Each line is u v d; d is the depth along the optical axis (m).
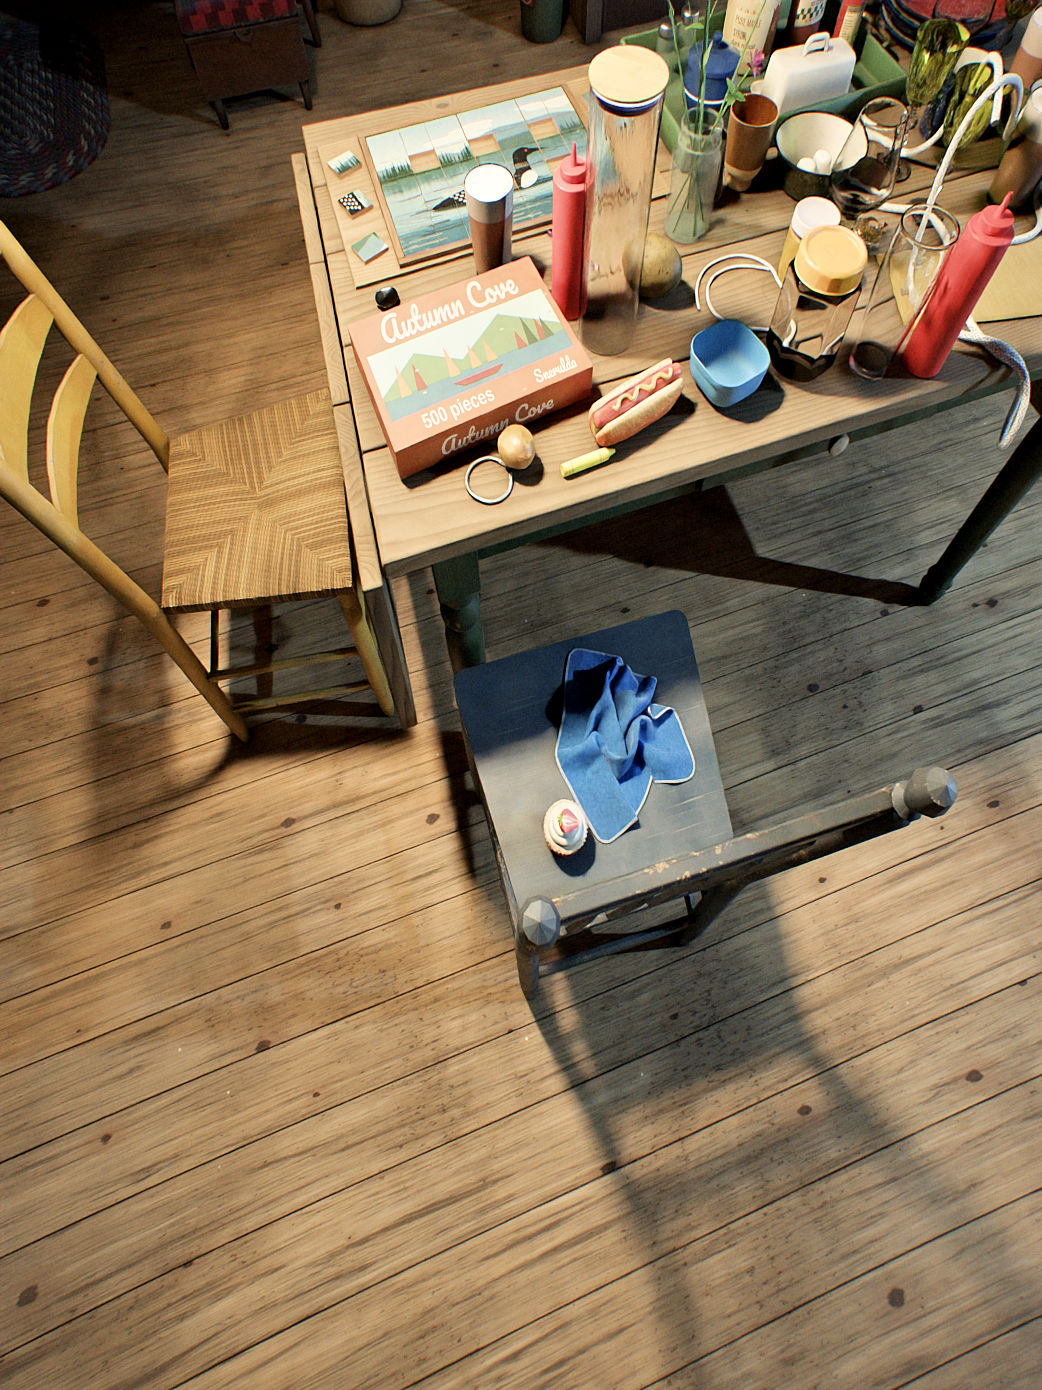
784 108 1.151
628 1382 1.078
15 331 1.001
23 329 1.016
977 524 1.441
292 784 1.493
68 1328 1.118
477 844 1.435
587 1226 1.160
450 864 1.418
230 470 1.275
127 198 2.379
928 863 1.408
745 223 1.065
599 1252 1.145
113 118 2.578
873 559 1.725
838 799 1.466
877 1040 1.273
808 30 1.237
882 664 1.601
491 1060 1.266
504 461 0.843
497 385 0.858
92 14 2.880
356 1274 1.136
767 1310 1.113
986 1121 1.219
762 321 0.972
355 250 1.029
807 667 1.599
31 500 0.915
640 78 0.718
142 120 2.575
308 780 1.496
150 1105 1.242
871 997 1.303
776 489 1.822
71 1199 1.187
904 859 1.411
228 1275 1.139
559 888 0.948
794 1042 1.273
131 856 1.430
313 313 2.131
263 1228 1.164
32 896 1.399
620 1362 1.087
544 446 0.877
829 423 0.892
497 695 1.072
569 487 0.849
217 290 2.180
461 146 1.140
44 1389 1.090
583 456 0.850
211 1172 1.198
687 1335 1.100
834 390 0.914
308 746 1.529
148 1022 1.298
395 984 1.322
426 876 1.408
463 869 1.413
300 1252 1.150
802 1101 1.233
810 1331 1.102
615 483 0.851
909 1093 1.237
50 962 1.345
